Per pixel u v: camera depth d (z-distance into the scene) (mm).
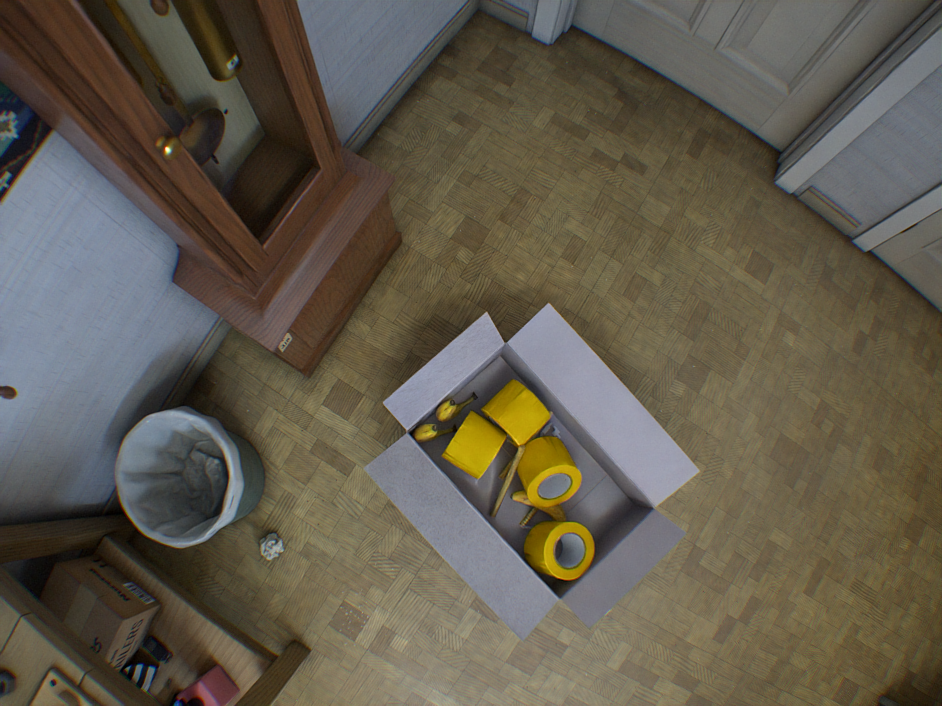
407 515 1254
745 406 1546
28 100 535
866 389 1571
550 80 1690
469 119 1654
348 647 1398
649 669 1416
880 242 1559
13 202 649
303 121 827
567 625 1430
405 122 1644
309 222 1097
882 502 1515
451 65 1685
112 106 476
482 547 1281
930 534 1503
